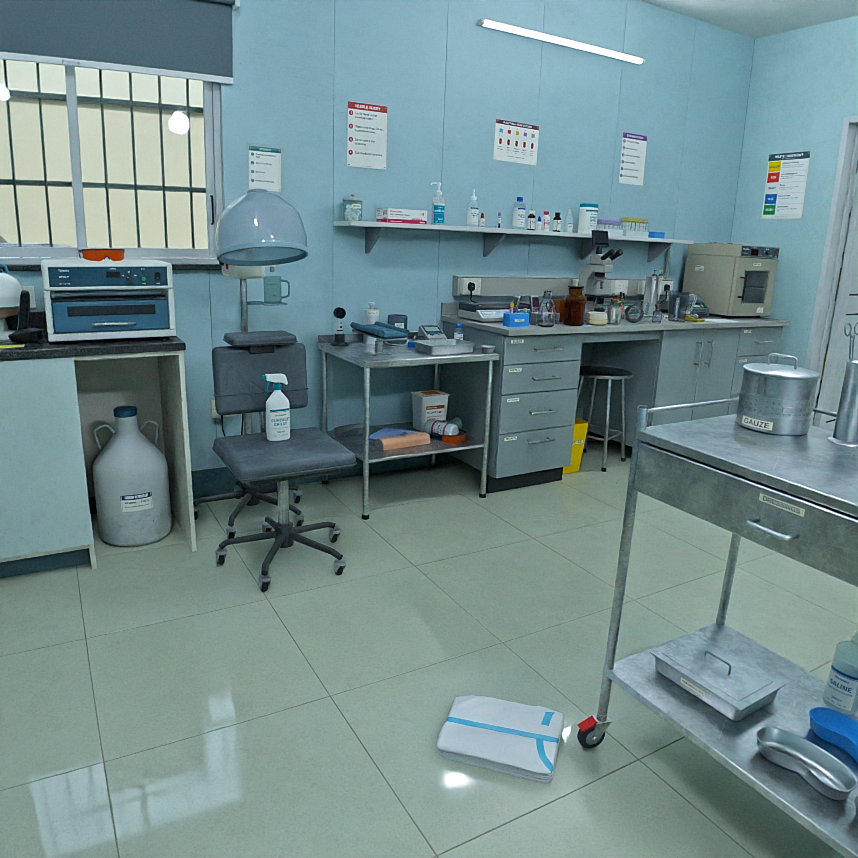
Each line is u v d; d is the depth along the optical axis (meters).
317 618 2.276
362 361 2.900
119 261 2.486
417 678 1.979
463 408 3.598
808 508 1.149
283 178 3.082
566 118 3.765
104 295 2.685
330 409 3.502
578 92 3.761
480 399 3.447
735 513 1.282
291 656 2.059
